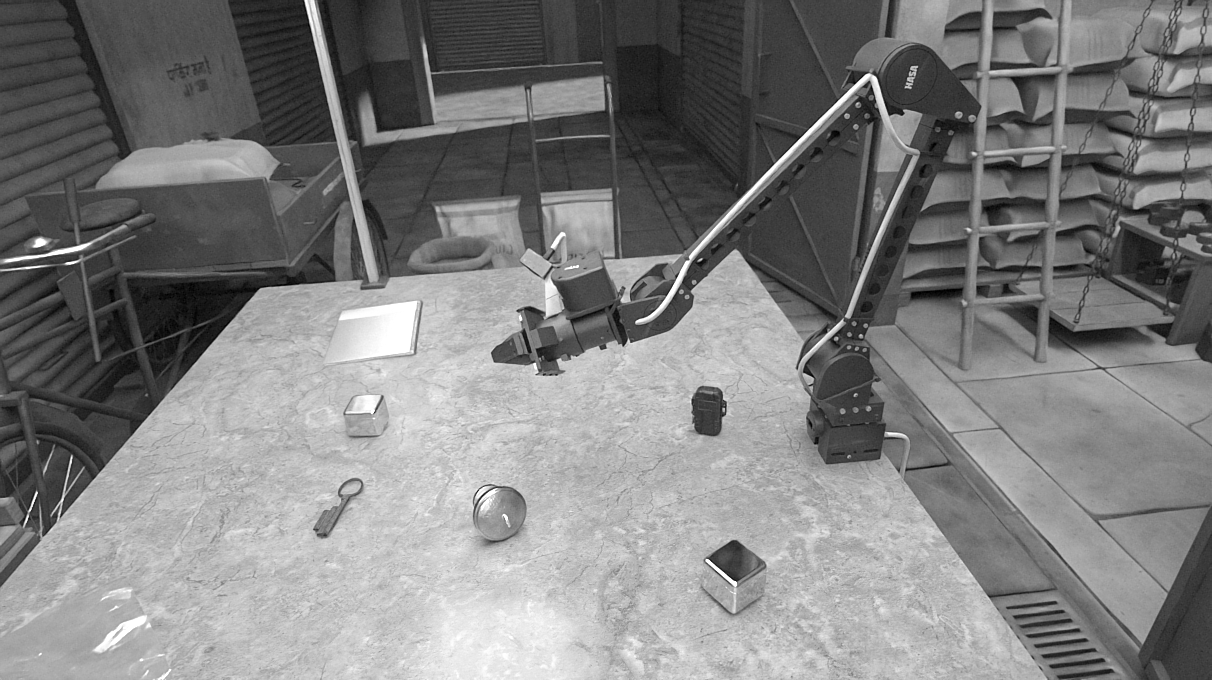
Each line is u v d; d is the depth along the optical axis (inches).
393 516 38.16
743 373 49.59
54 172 112.63
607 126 305.85
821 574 33.10
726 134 219.99
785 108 133.51
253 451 44.14
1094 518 84.01
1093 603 72.95
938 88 30.47
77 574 35.43
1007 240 133.20
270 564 35.42
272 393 50.34
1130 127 130.69
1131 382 109.06
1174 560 77.46
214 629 31.97
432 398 48.68
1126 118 131.38
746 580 30.65
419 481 40.71
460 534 36.68
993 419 102.70
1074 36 118.56
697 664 29.18
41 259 63.40
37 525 92.06
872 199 117.96
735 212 32.40
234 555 36.10
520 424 45.35
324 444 44.44
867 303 37.61
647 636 30.52
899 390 110.42
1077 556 78.67
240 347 57.04
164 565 35.71
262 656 30.56
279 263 98.55
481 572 34.27
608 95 117.02
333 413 47.60
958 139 126.15
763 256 152.45
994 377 112.53
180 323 132.59
